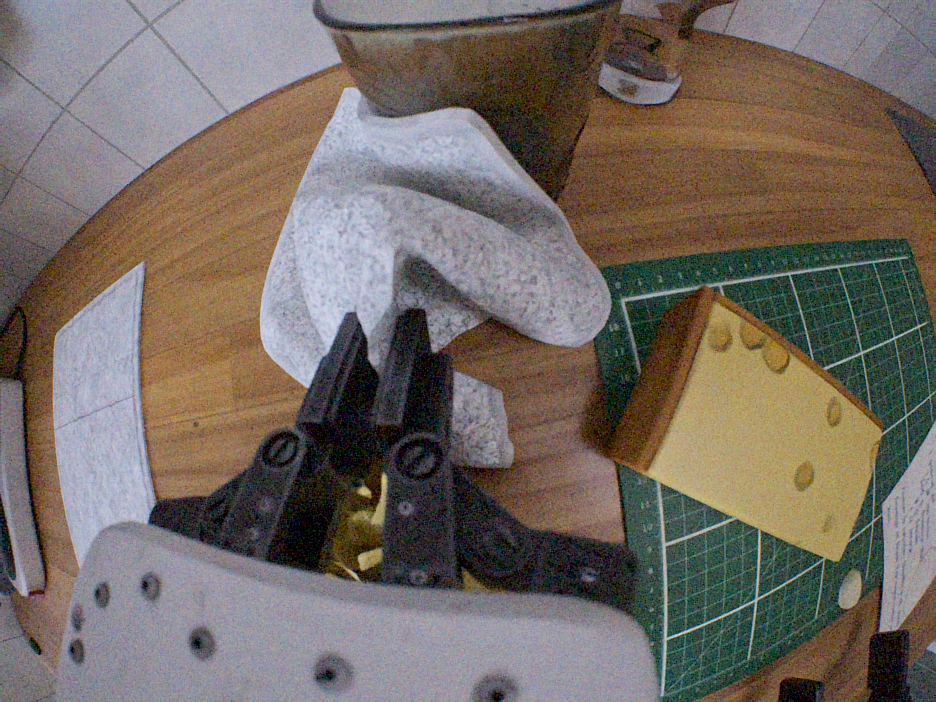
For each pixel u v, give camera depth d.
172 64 0.122
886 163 0.123
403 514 0.056
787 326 0.119
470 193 0.099
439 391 0.084
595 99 0.152
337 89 0.173
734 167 0.137
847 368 0.110
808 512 0.076
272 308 0.132
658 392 0.097
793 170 0.133
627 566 0.053
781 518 0.078
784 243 0.128
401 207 0.075
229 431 0.142
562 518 0.122
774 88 0.144
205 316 0.155
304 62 0.168
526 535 0.058
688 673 0.097
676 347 0.098
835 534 0.071
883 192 0.121
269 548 0.051
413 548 0.052
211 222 0.166
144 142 0.166
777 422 0.084
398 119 0.076
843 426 0.078
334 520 0.078
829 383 0.083
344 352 0.083
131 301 0.164
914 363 0.100
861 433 0.076
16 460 0.150
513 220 0.116
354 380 0.084
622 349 0.127
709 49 0.154
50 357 0.180
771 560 0.102
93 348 0.165
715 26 0.151
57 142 0.110
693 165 0.139
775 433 0.083
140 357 0.158
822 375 0.083
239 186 0.168
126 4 0.064
